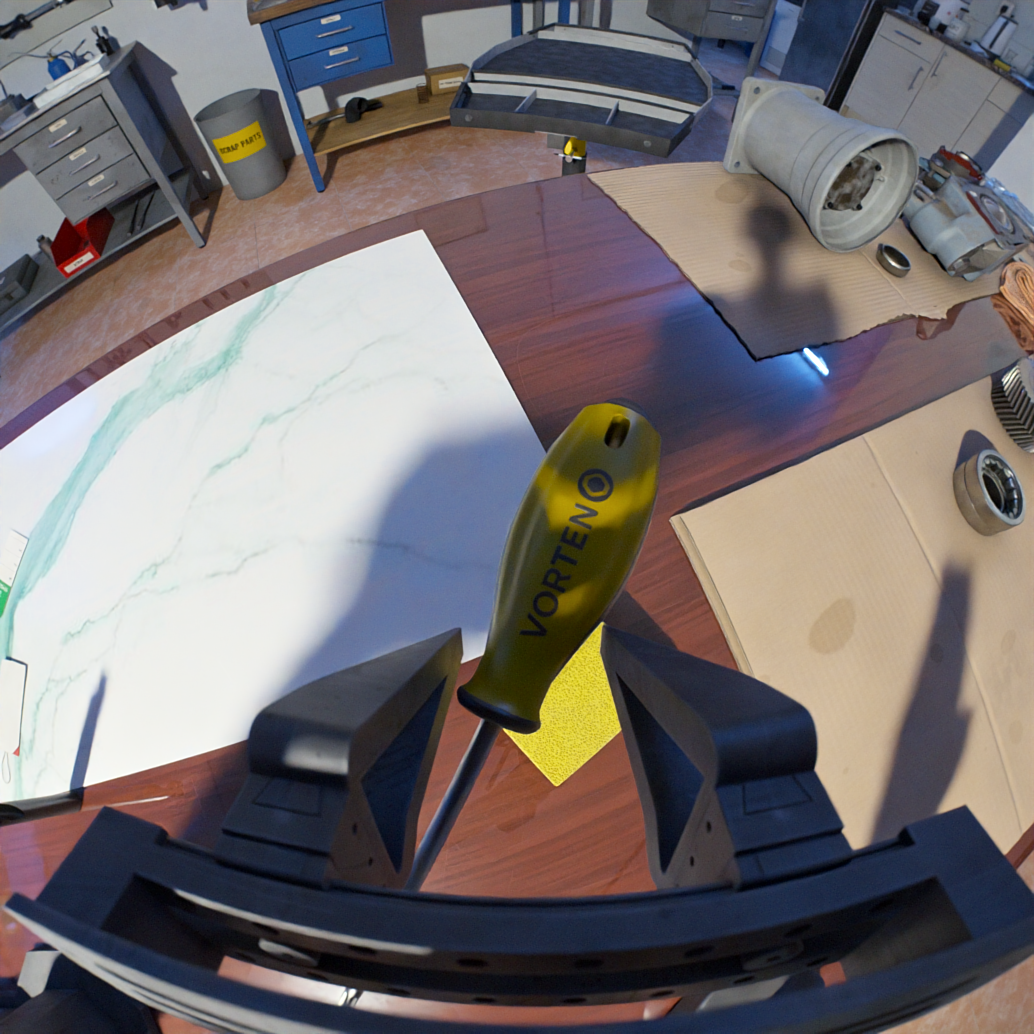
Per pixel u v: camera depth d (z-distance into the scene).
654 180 0.511
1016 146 0.819
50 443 0.405
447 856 0.277
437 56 1.643
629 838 0.278
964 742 0.265
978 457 0.315
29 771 0.281
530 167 1.700
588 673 0.293
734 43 2.737
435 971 0.055
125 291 1.586
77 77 0.783
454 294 0.435
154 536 0.359
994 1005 0.576
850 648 0.302
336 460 0.377
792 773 0.061
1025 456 0.356
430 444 0.378
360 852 0.066
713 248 0.459
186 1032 0.210
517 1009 0.232
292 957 0.051
